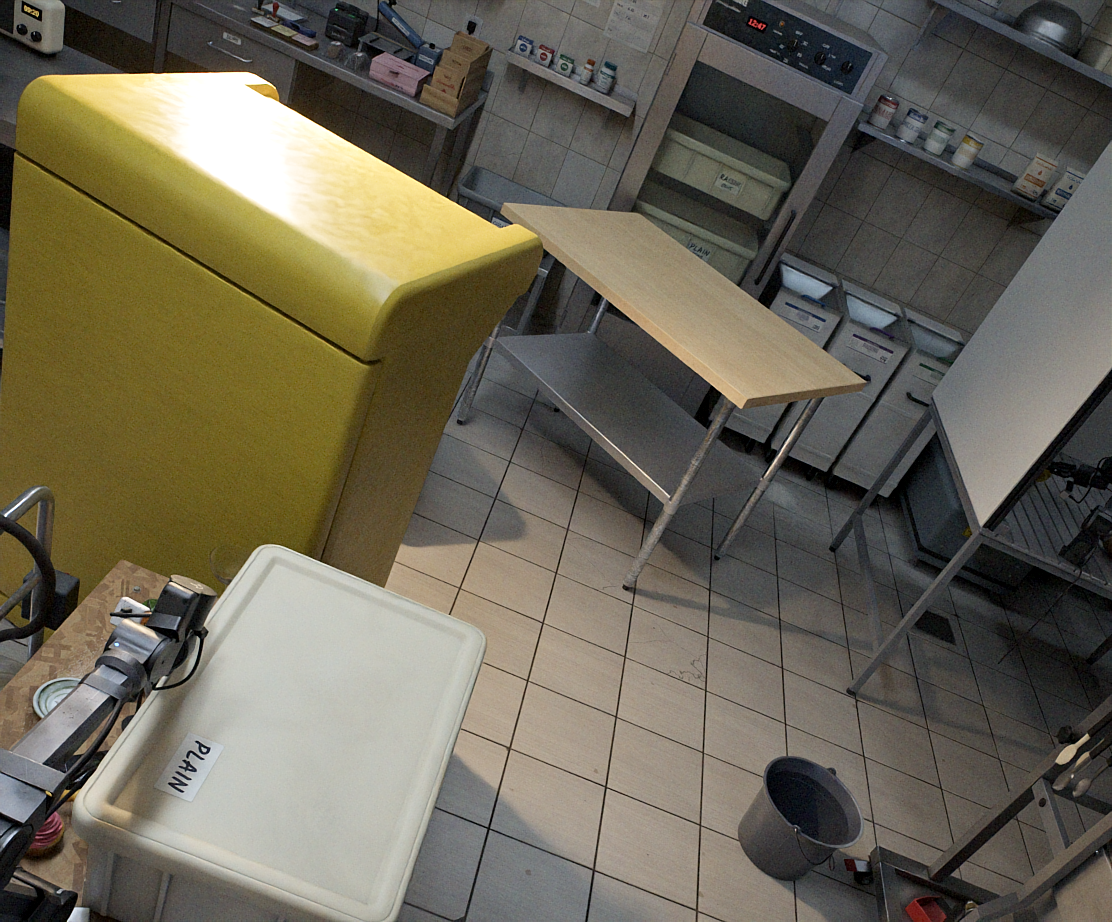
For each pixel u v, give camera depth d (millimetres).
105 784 1193
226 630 1458
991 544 3179
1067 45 3872
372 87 4002
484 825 2578
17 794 917
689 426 3853
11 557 2376
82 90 1802
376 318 1669
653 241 3800
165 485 2049
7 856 898
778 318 3655
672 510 3361
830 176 4537
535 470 4004
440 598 3193
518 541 3590
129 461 2062
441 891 2383
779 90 3719
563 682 3107
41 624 1667
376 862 1262
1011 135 4318
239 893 1176
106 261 1851
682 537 4033
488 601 3271
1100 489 3483
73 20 4712
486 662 3046
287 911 1180
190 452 1978
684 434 3784
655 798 2876
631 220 3899
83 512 2194
